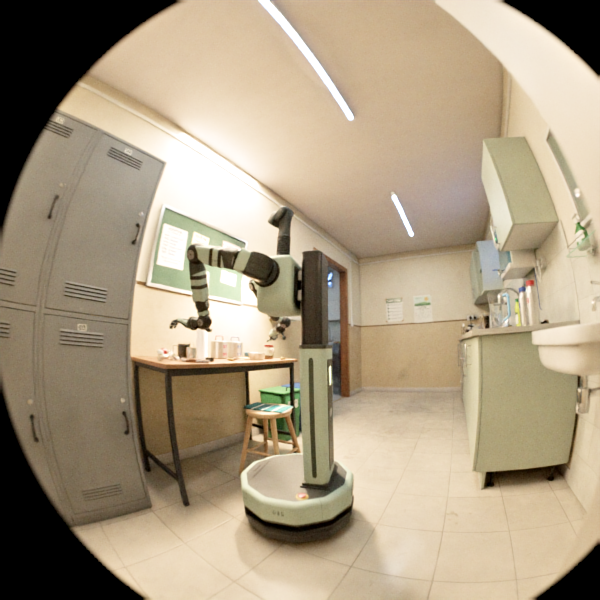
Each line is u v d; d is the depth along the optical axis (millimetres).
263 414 1300
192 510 808
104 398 683
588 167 179
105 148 640
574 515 487
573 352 479
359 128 1683
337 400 3700
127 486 651
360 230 3638
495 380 1067
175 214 1464
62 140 416
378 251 4492
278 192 2585
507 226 1219
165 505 777
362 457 1634
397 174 2292
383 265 4650
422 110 1435
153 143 1211
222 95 1207
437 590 404
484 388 1086
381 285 4620
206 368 1140
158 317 1360
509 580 338
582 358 449
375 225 3471
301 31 805
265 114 1472
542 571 304
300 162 2103
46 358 467
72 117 414
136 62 659
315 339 956
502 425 1010
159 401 1283
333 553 659
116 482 610
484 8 174
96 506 468
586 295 793
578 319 888
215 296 1810
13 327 337
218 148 1758
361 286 4792
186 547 546
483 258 2818
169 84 960
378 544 704
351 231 3672
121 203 784
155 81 885
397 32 801
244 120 1497
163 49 665
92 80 564
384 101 1387
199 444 1495
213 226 1791
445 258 4151
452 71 1026
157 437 1205
